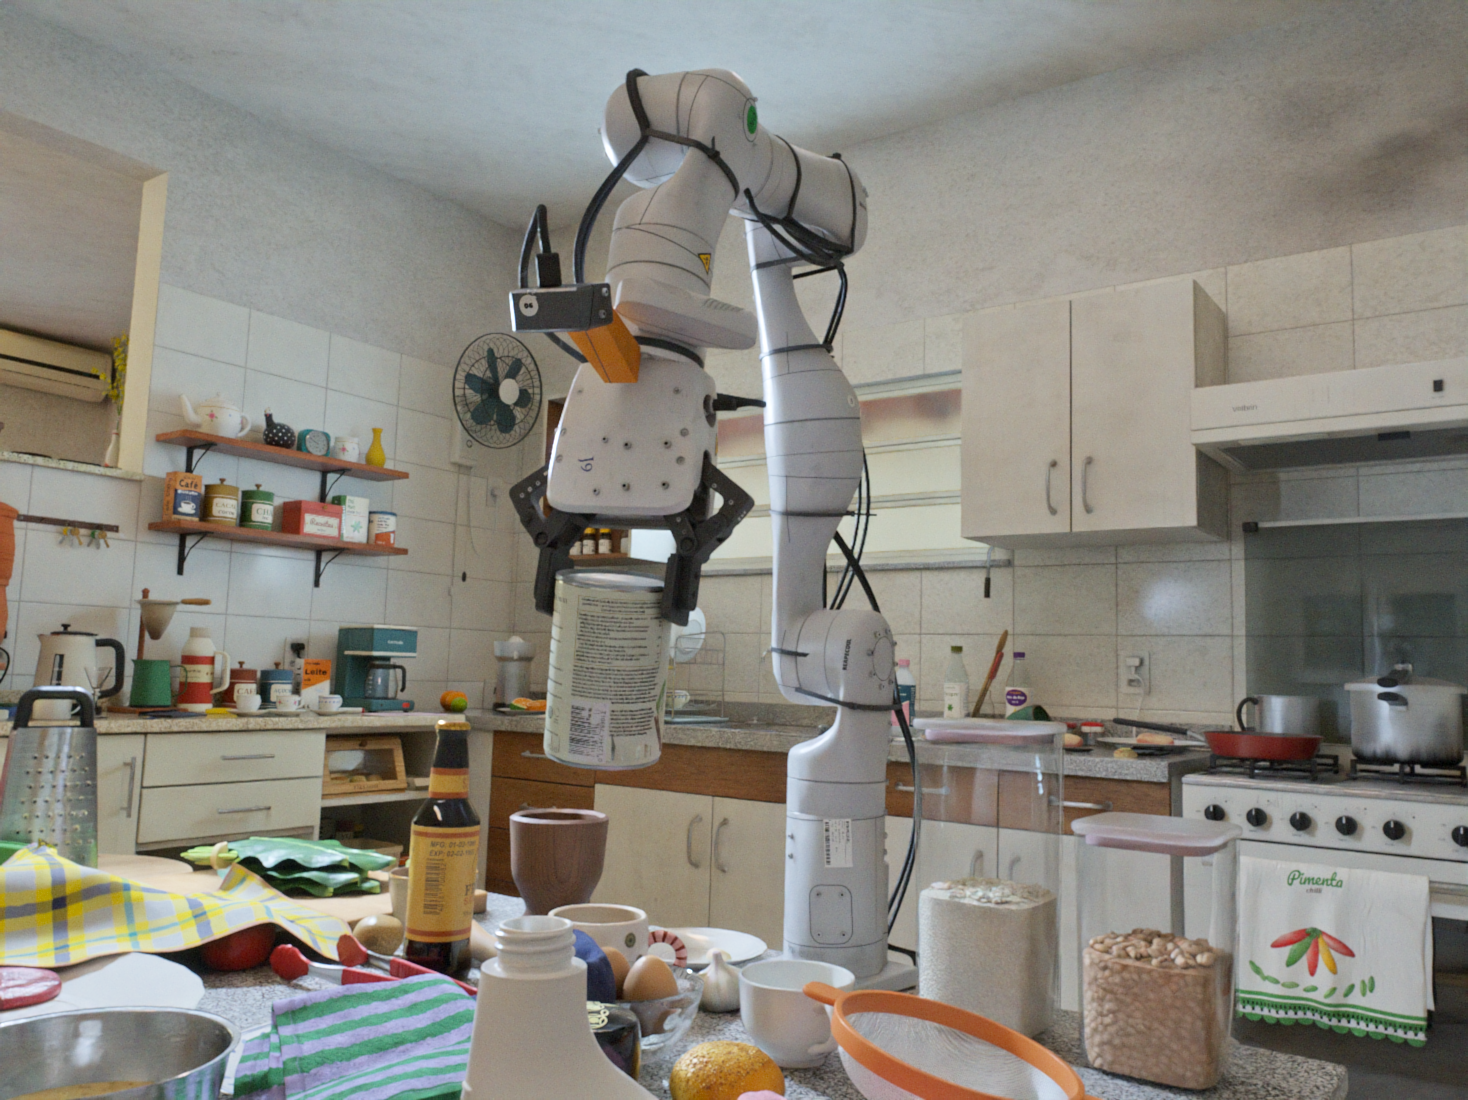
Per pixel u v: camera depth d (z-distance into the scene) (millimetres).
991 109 3542
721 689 3912
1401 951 2051
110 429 6745
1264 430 2522
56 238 4932
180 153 3540
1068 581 3237
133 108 3427
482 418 4495
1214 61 3153
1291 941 2158
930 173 3646
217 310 3616
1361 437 2505
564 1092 367
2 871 1026
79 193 4441
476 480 4457
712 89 737
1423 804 2122
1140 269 3212
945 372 3559
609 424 710
